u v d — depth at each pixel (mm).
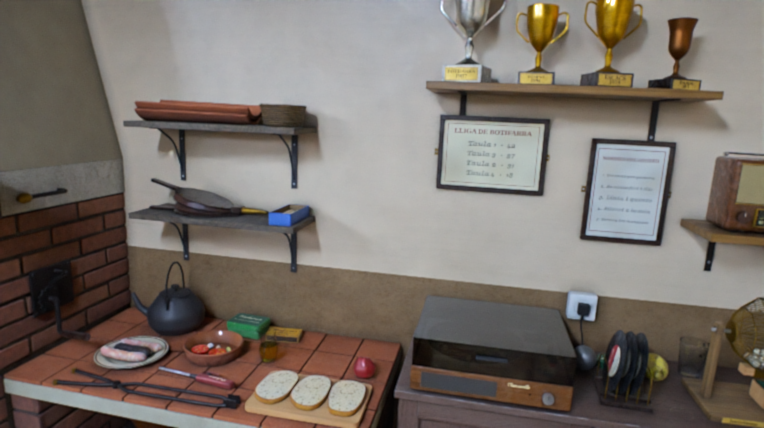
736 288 1496
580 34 1456
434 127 1597
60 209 1595
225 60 1703
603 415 1259
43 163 1519
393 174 1655
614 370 1323
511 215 1598
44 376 1432
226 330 1691
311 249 1768
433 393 1334
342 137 1667
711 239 1285
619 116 1476
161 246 1898
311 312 1815
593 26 1445
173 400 1341
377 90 1613
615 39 1327
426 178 1634
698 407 1308
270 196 1763
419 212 1660
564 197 1553
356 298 1767
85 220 1706
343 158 1680
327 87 1646
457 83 1365
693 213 1482
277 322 1853
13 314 1454
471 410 1317
